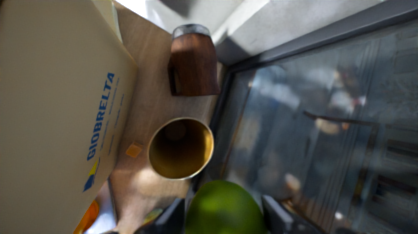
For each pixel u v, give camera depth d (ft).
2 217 0.205
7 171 0.197
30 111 0.212
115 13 0.845
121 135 0.974
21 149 0.212
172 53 0.905
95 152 0.545
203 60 0.868
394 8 0.797
